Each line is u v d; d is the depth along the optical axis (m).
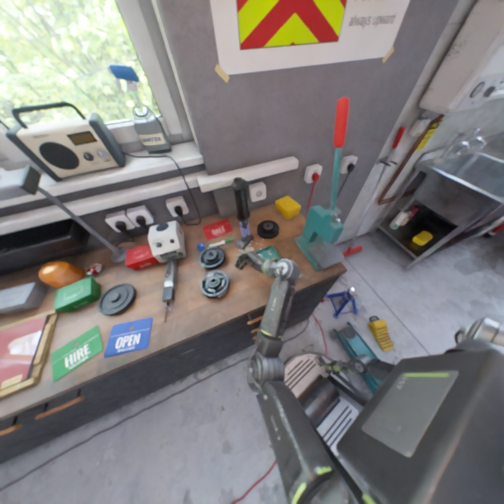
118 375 0.680
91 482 1.027
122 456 1.086
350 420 0.974
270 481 1.009
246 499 0.973
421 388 0.307
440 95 0.895
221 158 0.745
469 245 1.986
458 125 1.285
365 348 1.300
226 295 0.712
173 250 0.770
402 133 1.079
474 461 0.197
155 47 0.593
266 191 0.974
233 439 1.115
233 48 0.519
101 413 1.107
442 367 0.313
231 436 1.124
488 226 1.888
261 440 1.109
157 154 0.762
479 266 1.818
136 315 0.674
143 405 1.230
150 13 0.541
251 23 0.496
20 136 0.532
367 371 0.718
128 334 0.630
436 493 0.185
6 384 0.534
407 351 1.378
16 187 0.342
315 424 0.905
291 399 0.377
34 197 0.622
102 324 0.657
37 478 1.042
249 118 0.673
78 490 1.010
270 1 0.480
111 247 0.792
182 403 1.230
